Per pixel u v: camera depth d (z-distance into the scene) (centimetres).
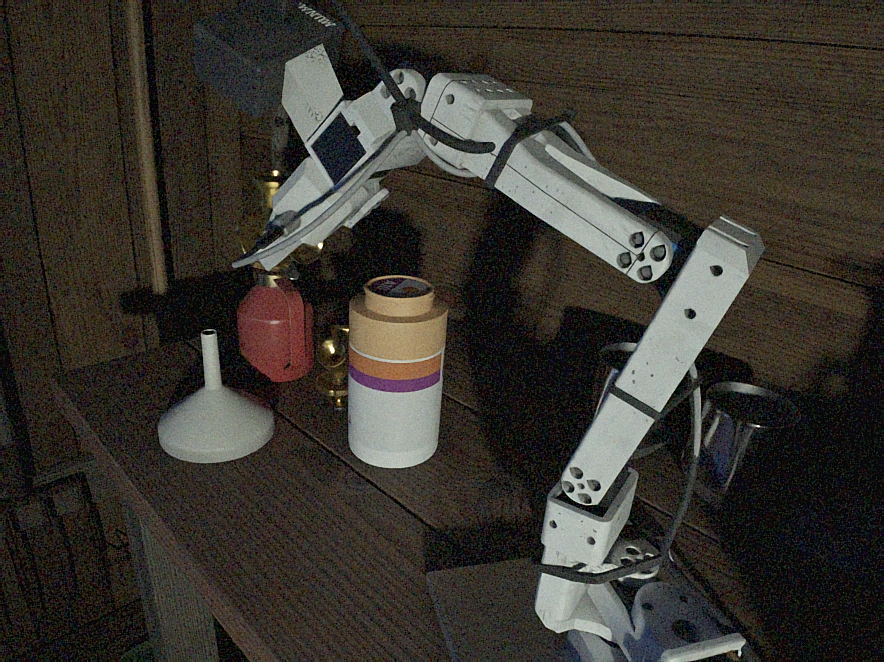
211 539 43.6
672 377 25.7
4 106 85.6
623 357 58.2
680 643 27.6
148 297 110.6
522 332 76.5
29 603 103.7
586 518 30.1
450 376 68.9
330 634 36.9
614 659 32.7
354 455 54.3
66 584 107.6
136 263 107.6
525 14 65.9
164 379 64.4
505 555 44.1
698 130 55.5
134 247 106.5
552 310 72.4
